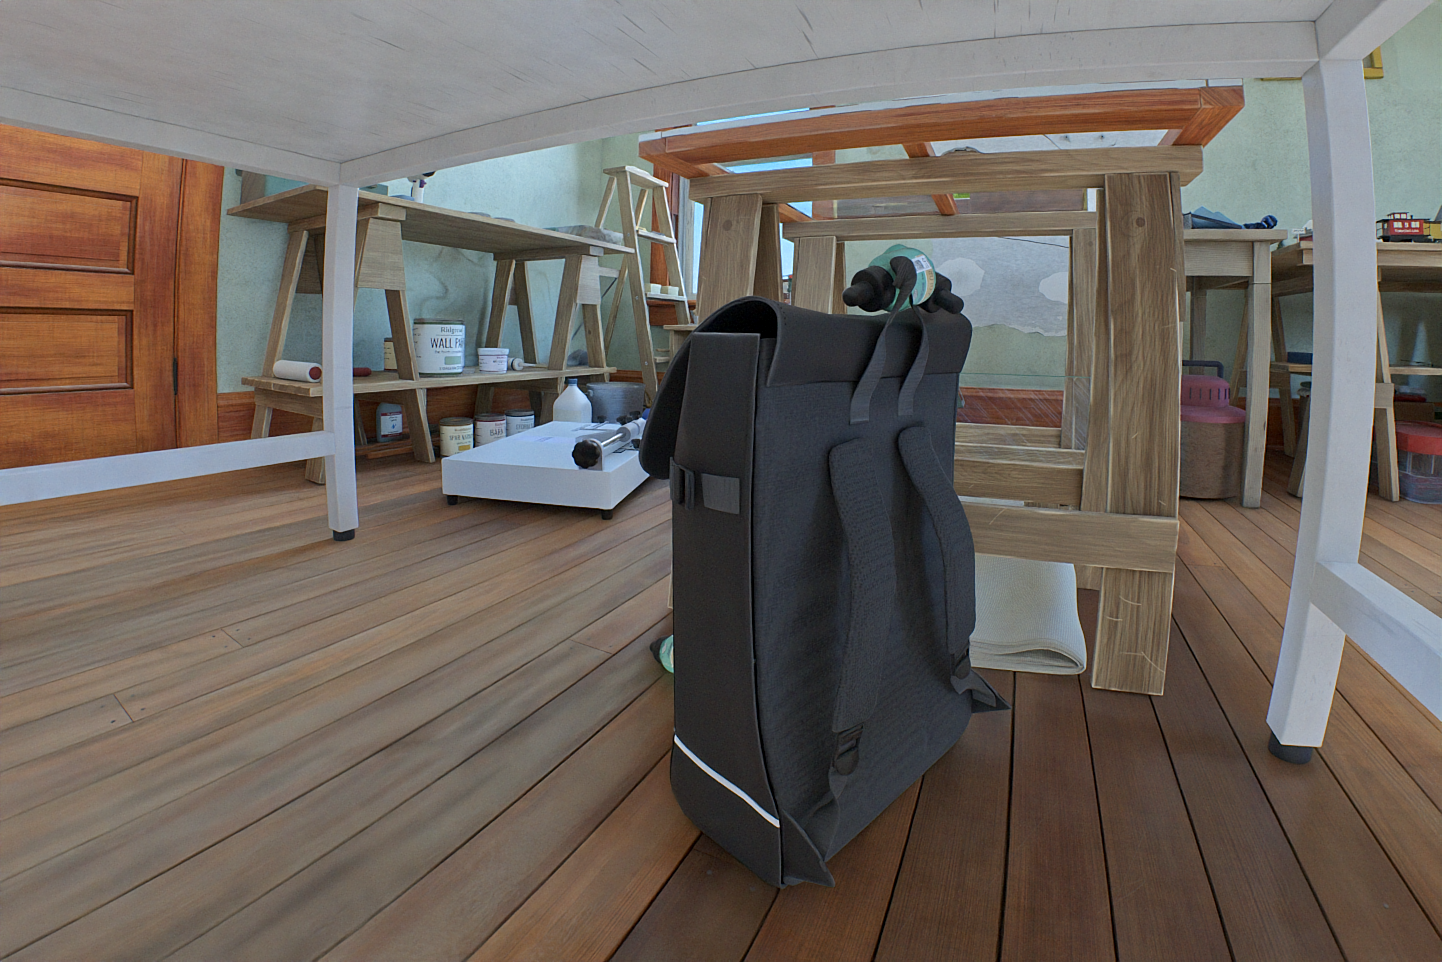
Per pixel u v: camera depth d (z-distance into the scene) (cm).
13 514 91.1
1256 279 130.3
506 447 150.6
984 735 56.4
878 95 65.2
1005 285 249.7
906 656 49.7
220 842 34.9
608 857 40.5
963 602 49.2
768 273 104.3
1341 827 36.4
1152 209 70.5
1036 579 84.9
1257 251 130.1
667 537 120.3
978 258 254.3
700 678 42.6
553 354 234.2
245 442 89.0
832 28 57.9
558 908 35.2
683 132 84.3
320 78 65.2
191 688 53.2
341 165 102.4
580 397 208.3
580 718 59.1
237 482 135.4
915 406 51.7
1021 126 69.1
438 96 74.2
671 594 87.4
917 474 48.6
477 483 132.4
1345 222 44.7
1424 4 33.4
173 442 146.7
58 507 99.4
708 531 40.9
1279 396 203.9
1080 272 112.0
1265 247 129.3
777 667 39.1
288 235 179.5
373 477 153.1
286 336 180.3
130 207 134.9
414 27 55.3
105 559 80.2
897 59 61.6
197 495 121.0
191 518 105.7
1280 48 46.4
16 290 109.7
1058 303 240.6
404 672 64.1
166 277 144.6
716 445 39.3
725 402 38.8
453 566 98.1
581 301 238.1
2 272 106.7
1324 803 39.4
